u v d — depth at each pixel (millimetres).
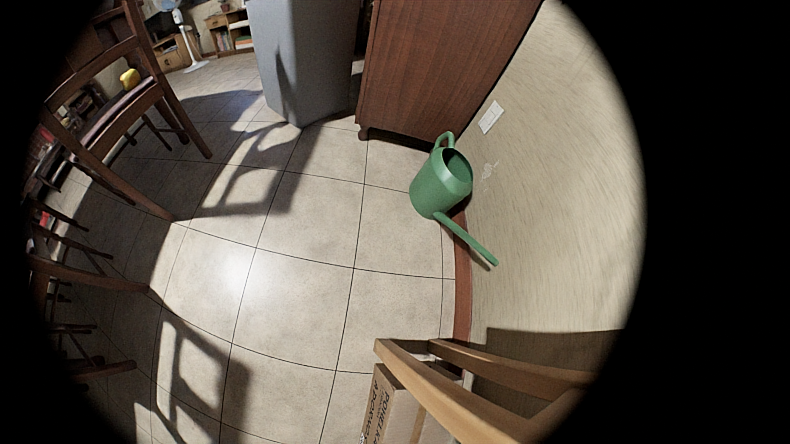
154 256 476
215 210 582
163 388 257
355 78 1136
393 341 422
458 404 96
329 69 597
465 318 396
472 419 67
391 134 818
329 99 742
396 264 532
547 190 220
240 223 566
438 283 504
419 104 529
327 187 648
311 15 356
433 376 175
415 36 322
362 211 611
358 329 439
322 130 799
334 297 480
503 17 163
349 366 387
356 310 465
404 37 334
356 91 1021
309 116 749
